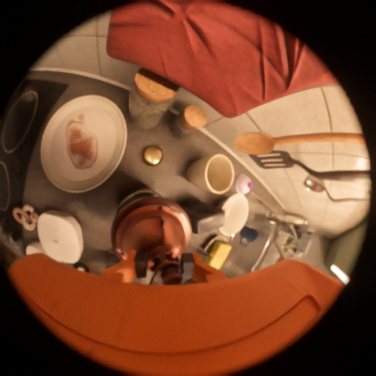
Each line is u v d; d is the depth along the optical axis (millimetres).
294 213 586
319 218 379
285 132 157
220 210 238
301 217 571
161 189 281
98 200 228
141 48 58
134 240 102
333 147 86
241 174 376
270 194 487
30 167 139
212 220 223
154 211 123
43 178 163
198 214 231
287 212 648
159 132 260
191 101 210
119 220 114
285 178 305
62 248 164
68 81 138
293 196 382
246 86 75
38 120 124
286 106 108
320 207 287
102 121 202
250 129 211
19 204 121
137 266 79
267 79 54
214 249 319
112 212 243
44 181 165
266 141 150
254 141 170
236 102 97
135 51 61
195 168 243
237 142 196
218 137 306
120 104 214
